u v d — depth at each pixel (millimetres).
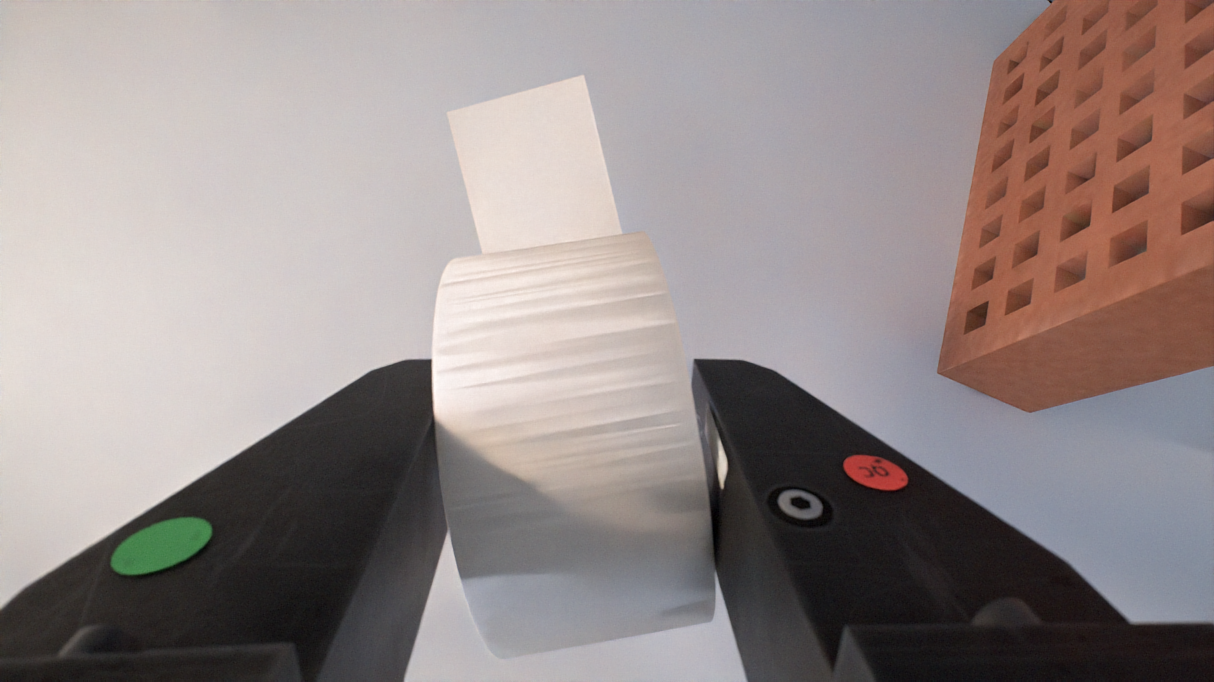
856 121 332
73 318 230
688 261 285
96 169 250
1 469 210
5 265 232
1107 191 229
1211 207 192
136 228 245
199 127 264
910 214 318
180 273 242
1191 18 227
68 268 236
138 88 265
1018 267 262
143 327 233
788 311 286
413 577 85
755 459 88
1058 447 288
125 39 271
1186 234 188
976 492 273
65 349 226
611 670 223
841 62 345
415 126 283
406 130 281
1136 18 261
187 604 61
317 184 265
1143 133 230
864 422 274
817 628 60
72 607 60
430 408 99
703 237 291
